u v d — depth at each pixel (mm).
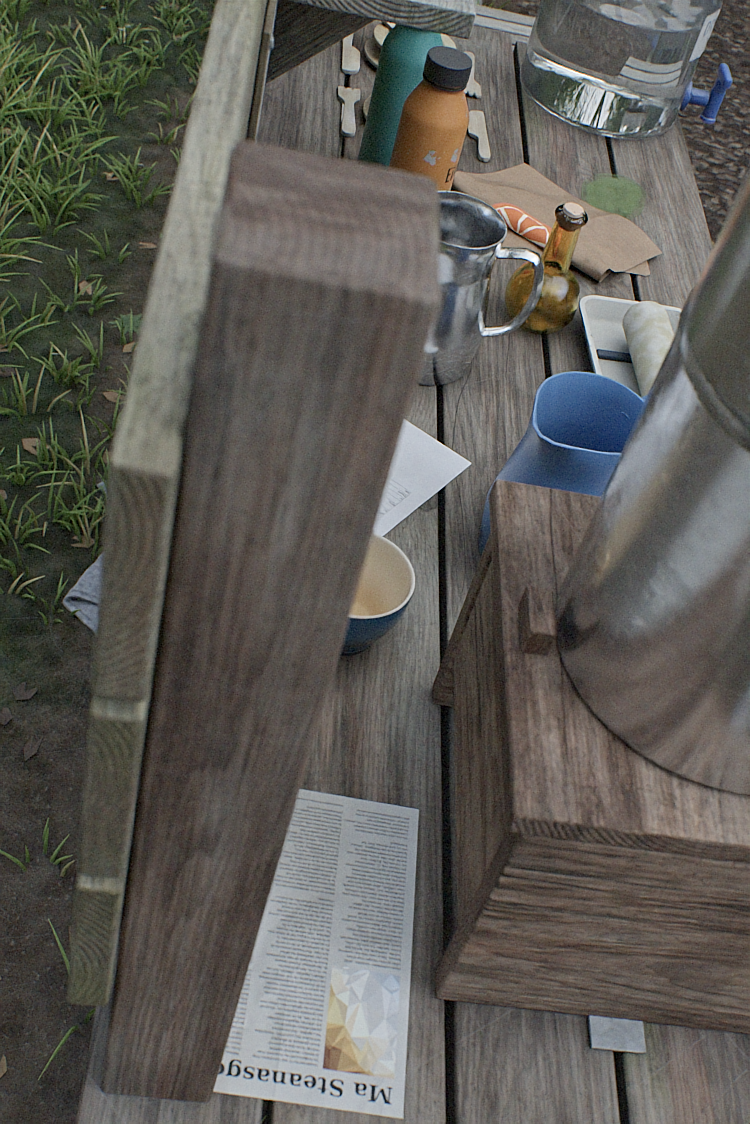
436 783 1051
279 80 1742
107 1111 834
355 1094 873
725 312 648
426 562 1212
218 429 442
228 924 682
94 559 2196
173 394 462
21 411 2374
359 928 953
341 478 457
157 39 3387
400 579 1117
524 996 922
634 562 746
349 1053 891
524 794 768
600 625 787
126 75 3123
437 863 1003
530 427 1127
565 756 793
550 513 933
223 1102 852
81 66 3222
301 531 476
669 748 784
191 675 536
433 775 1056
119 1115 833
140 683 516
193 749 573
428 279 407
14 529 2202
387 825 1016
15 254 2687
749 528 670
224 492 463
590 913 838
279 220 412
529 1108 892
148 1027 771
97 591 2135
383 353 418
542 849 785
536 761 786
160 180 2969
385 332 412
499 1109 887
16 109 3039
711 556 694
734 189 3498
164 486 441
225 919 679
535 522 924
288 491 462
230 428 442
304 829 998
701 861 792
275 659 528
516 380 1420
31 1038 1656
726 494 671
